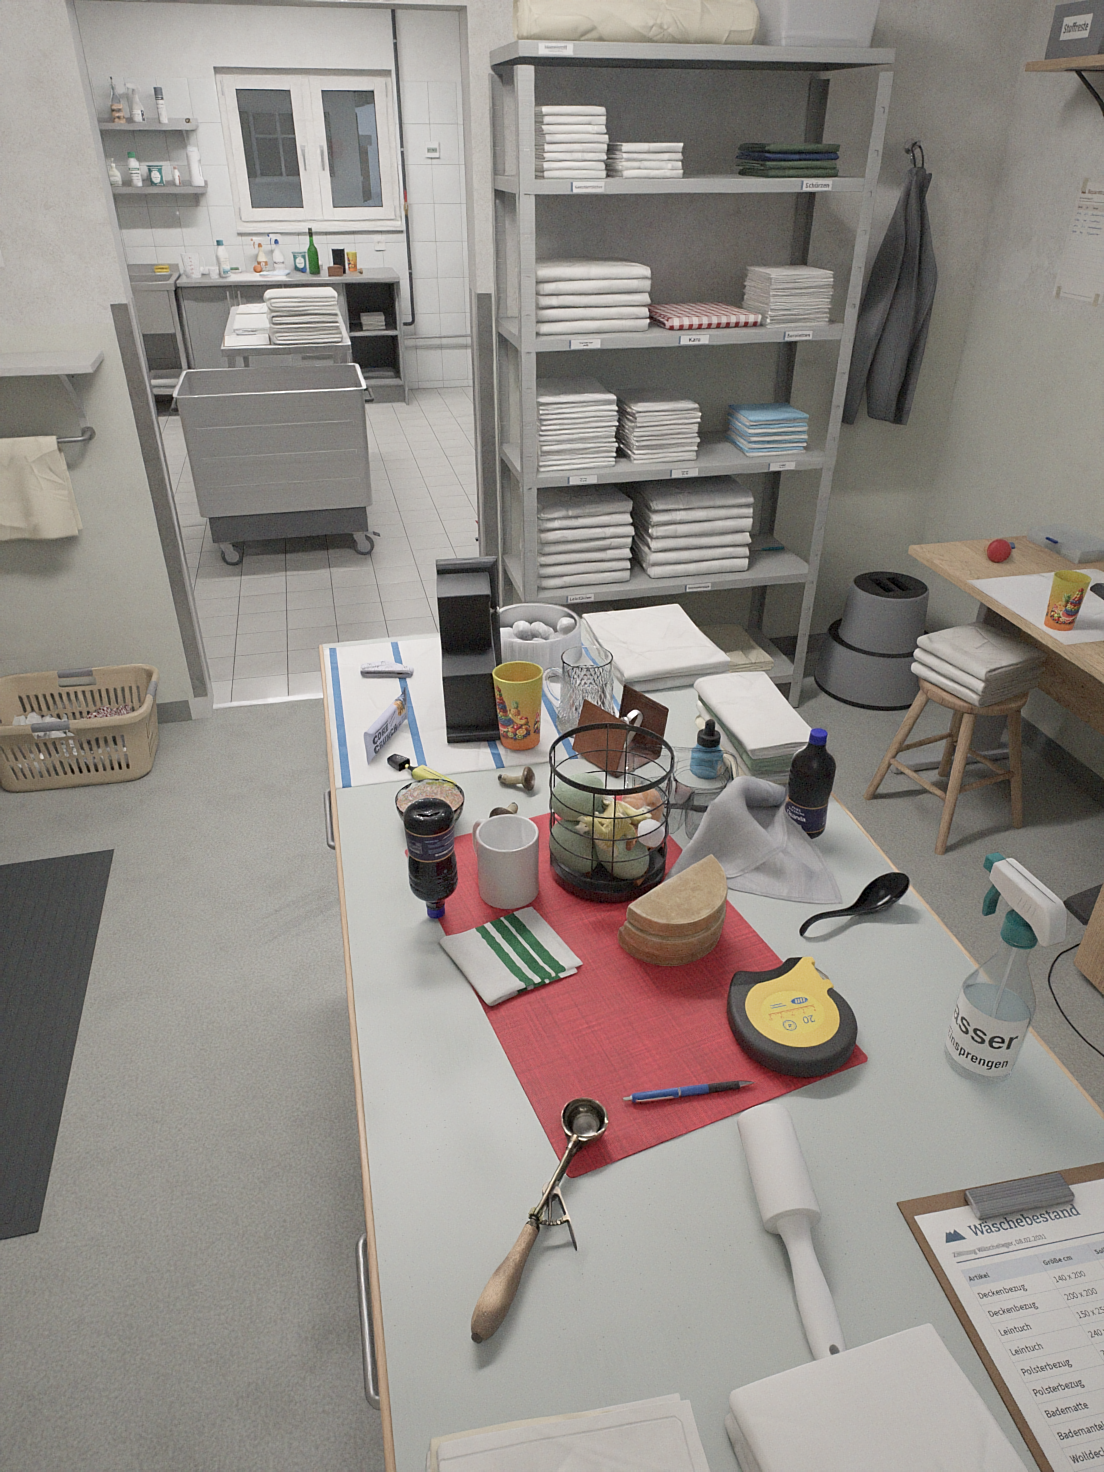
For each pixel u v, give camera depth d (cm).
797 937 123.7
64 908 261.9
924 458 362.1
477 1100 102.6
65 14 243.8
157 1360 165.8
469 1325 83.2
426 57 690.6
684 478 326.8
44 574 310.8
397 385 750.0
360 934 123.9
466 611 163.1
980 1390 79.0
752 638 372.7
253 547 492.7
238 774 317.8
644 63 276.7
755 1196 93.4
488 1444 73.6
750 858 134.7
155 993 236.6
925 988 116.3
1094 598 252.4
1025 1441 75.7
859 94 294.7
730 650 353.9
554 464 294.3
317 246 734.1
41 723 293.6
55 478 289.0
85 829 292.4
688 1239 89.8
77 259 270.3
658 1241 89.6
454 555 484.1
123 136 673.6
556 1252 88.7
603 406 289.5
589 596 313.9
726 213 303.1
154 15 645.1
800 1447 70.3
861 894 128.3
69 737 298.8
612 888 130.4
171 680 338.4
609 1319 83.7
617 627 191.7
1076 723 311.0
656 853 136.9
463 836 141.0
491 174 281.4
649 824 126.5
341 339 490.4
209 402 426.5
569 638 180.1
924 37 290.9
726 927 124.9
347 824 143.7
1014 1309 84.1
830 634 361.8
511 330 282.8
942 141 307.0
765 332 283.9
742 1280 86.6
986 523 341.9
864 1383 73.9
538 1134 99.2
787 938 123.5
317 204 731.6
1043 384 307.5
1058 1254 88.3
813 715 351.3
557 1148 97.6
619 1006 113.5
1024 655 265.4
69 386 278.0
